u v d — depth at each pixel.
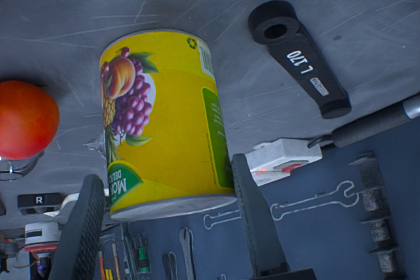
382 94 0.365
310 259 0.566
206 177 0.173
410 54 0.277
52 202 0.559
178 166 0.169
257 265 0.130
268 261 0.129
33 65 0.203
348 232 0.511
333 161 0.540
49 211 0.627
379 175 0.472
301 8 0.195
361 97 0.364
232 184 0.190
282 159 0.465
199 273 0.831
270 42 0.203
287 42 0.207
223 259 0.757
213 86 0.206
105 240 1.396
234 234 0.730
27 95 0.200
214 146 0.185
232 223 0.737
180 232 0.889
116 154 0.179
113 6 0.167
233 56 0.238
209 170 0.176
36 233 0.891
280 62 0.231
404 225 0.440
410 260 0.430
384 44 0.253
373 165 0.480
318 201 0.560
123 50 0.190
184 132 0.176
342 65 0.279
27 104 0.198
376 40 0.245
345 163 0.521
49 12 0.162
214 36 0.210
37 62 0.201
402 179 0.446
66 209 0.761
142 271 1.036
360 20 0.216
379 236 0.440
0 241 0.990
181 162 0.170
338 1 0.193
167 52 0.188
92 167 0.453
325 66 0.249
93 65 0.217
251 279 0.111
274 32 0.201
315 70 0.252
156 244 1.020
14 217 0.760
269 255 0.131
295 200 0.600
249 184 0.164
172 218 0.946
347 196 0.516
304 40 0.208
